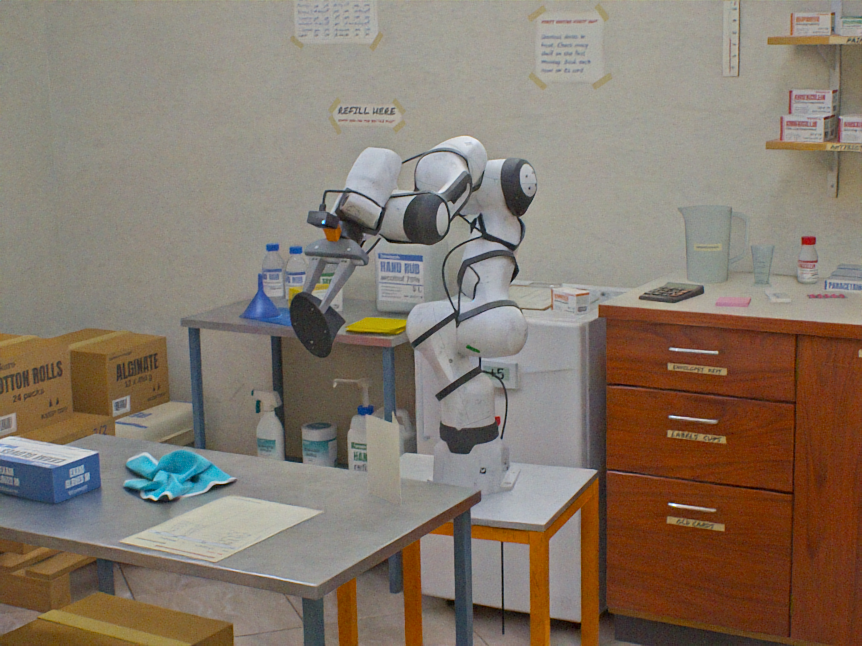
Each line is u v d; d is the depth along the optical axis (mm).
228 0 5030
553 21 4501
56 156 5497
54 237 5538
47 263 5517
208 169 5189
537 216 4638
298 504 2890
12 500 2953
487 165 3375
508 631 4255
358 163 3010
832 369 3696
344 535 2717
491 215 3387
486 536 3160
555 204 4603
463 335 3243
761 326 3748
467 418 3278
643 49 4387
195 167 5213
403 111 4791
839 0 4089
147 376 5166
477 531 3166
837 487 3742
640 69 4402
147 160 5305
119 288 5466
